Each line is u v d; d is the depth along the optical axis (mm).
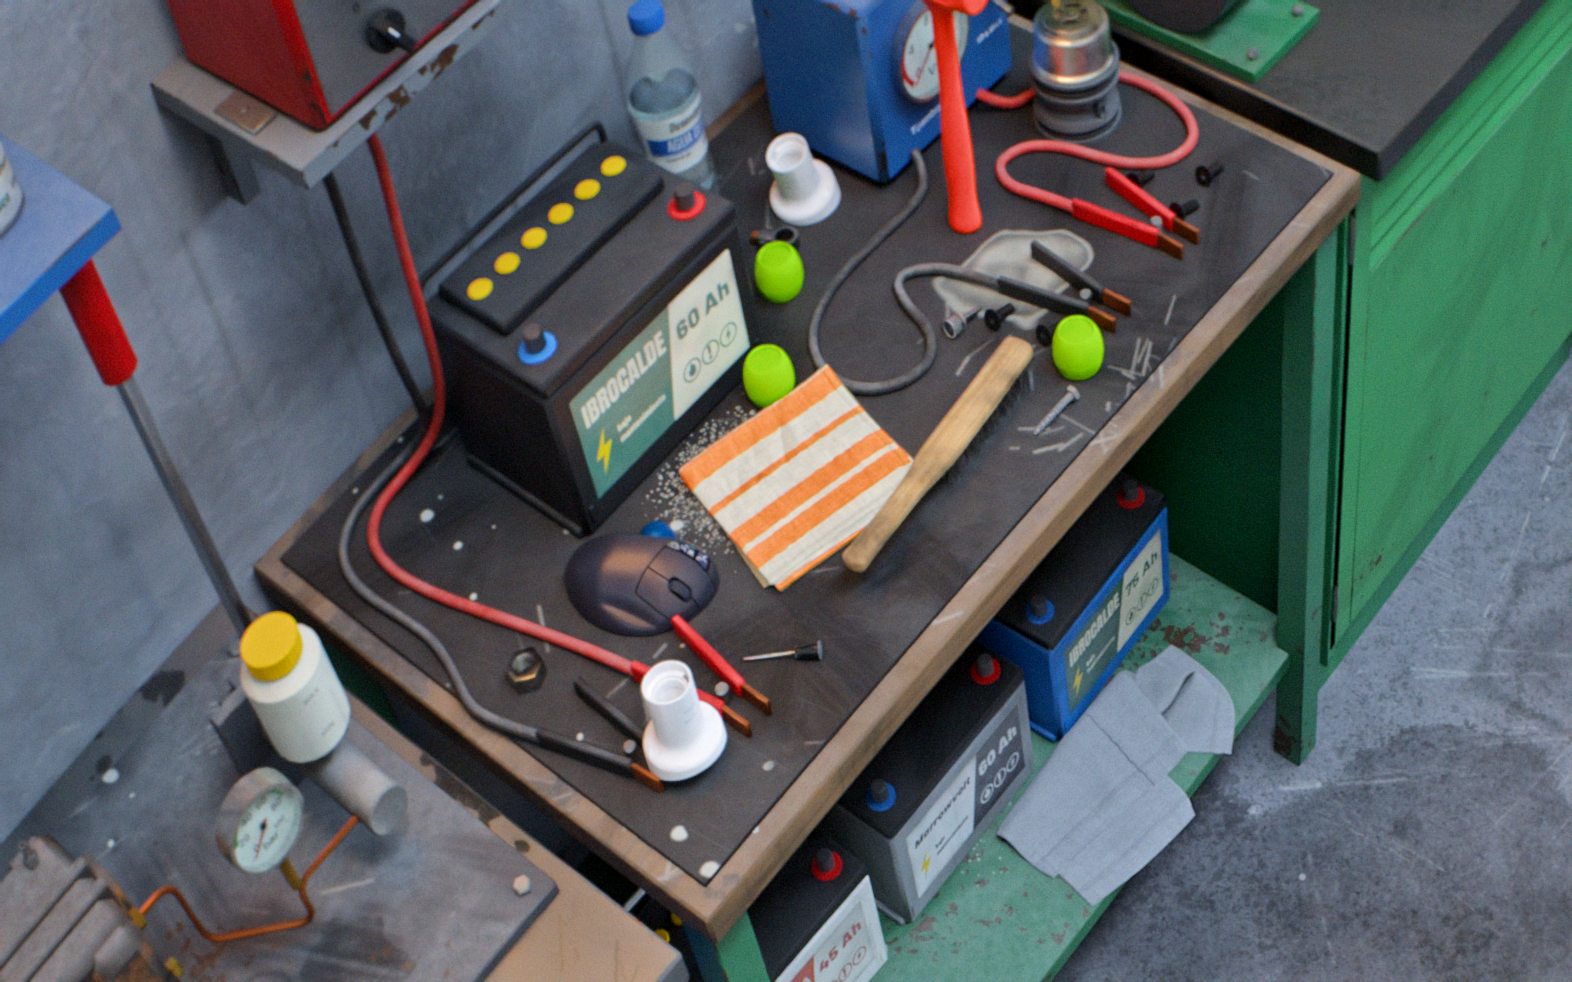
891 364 1890
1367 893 2652
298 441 1799
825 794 1683
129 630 1713
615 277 1711
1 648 1587
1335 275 2203
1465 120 2285
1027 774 2490
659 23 1817
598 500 1783
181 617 1765
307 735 1517
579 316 1690
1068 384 1871
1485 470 2990
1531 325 2810
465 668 1734
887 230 1967
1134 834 2457
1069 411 1855
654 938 1607
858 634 1738
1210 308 1918
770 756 1681
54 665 1650
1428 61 2100
